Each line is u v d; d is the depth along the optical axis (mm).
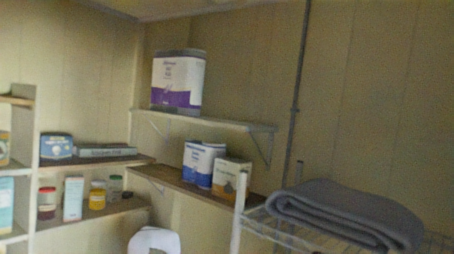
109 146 1644
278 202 843
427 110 892
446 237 849
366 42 997
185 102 1309
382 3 966
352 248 1029
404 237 648
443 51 866
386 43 960
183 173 1323
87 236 1752
